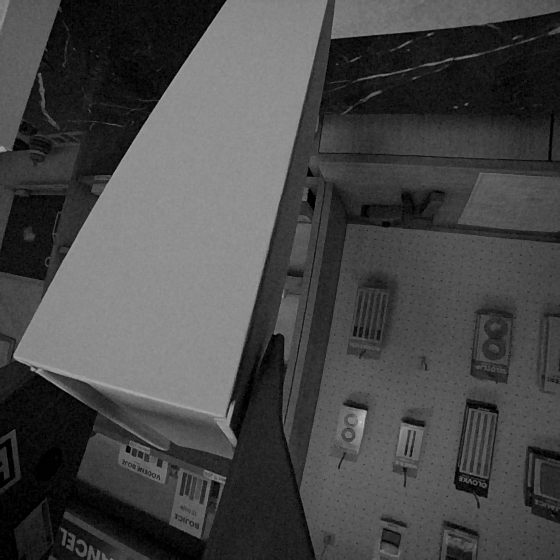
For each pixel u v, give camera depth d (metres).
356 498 1.004
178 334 0.067
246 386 0.079
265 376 0.080
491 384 0.925
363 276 1.109
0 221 1.911
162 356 0.065
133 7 0.424
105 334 0.067
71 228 1.305
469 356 0.958
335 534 1.007
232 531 0.051
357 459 1.024
